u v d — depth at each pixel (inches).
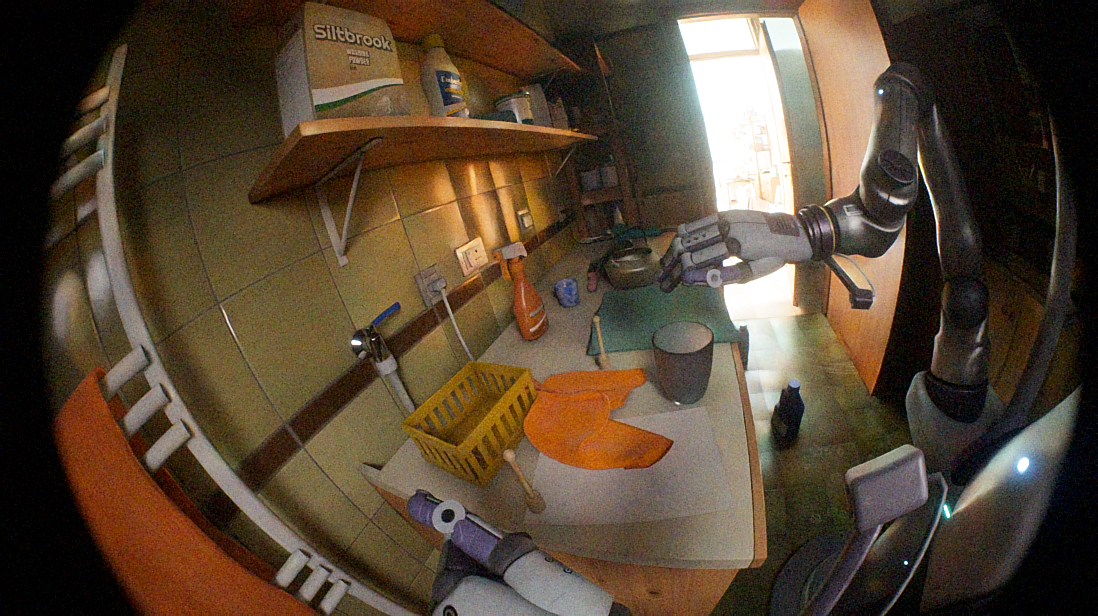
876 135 7.75
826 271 68.45
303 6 7.64
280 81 9.80
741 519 9.74
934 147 7.81
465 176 31.12
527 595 3.32
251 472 10.31
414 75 23.35
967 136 16.43
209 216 9.34
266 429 11.96
